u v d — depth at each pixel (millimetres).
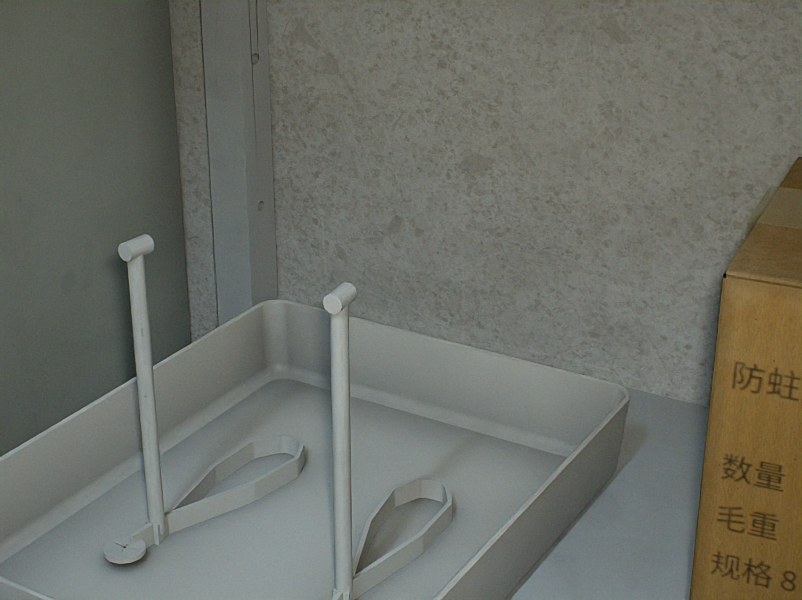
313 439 790
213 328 1024
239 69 887
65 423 715
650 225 814
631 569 683
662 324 833
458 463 766
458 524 711
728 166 776
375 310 941
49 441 706
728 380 541
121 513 720
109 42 893
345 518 624
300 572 673
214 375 817
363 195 912
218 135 915
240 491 722
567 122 818
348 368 596
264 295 963
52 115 863
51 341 905
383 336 821
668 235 810
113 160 920
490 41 825
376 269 928
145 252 636
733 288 526
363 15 864
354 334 832
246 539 699
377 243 920
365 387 838
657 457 780
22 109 840
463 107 850
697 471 767
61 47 857
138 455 766
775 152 760
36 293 884
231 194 927
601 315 852
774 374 532
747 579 570
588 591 666
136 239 634
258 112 912
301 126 918
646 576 677
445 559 683
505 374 785
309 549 691
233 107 900
